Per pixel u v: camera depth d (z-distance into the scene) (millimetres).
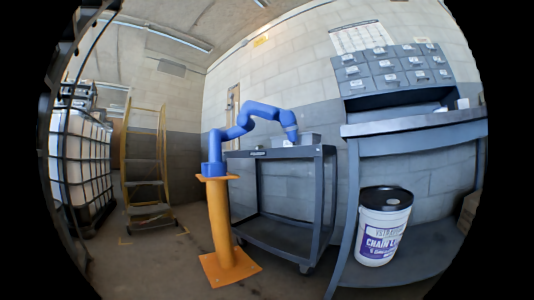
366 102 621
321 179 524
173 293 270
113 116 3562
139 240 622
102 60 980
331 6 857
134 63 1584
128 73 1766
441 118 137
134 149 1333
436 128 172
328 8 884
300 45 1118
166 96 1785
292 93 1162
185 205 1746
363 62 529
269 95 1332
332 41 905
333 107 922
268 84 1349
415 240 251
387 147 304
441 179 293
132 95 1310
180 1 829
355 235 612
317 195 526
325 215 880
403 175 542
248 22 1417
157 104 1662
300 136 727
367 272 271
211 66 2316
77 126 348
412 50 301
